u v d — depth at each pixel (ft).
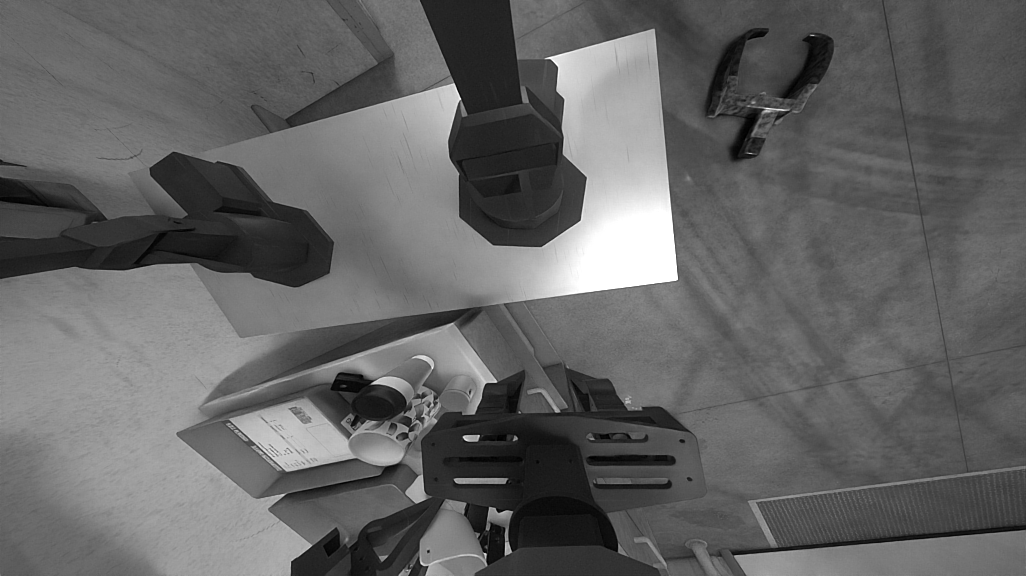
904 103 2.895
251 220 1.014
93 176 1.611
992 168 3.012
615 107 0.935
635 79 0.902
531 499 0.244
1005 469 4.314
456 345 1.094
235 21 2.366
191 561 1.202
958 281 3.443
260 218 1.080
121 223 0.698
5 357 1.075
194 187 1.011
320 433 1.318
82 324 1.285
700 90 3.031
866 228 3.340
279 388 1.276
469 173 0.640
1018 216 3.142
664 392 4.461
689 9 2.807
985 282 3.416
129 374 1.330
